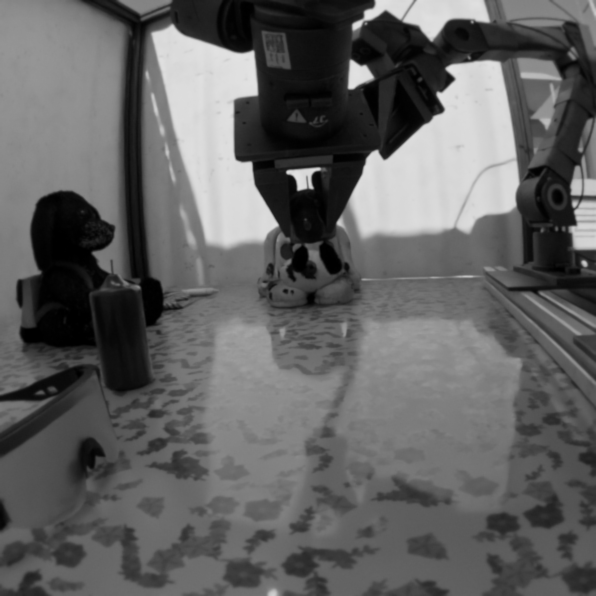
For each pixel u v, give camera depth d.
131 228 1.141
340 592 0.111
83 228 0.499
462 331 0.450
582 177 0.478
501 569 0.107
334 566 0.125
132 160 1.103
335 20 0.176
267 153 0.262
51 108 0.822
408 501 0.163
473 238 0.932
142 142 1.142
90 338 0.482
